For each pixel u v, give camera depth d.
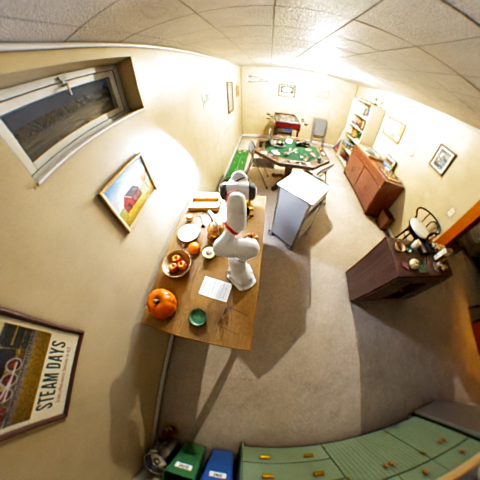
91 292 0.567
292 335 1.476
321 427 0.796
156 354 1.124
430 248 0.946
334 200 2.687
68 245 0.443
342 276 1.836
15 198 0.188
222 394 1.124
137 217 0.890
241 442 0.769
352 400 0.925
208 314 0.968
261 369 1.282
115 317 0.720
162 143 1.020
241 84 3.168
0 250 0.148
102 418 0.353
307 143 2.389
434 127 0.900
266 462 0.479
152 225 1.094
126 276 0.844
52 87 0.202
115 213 0.698
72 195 0.438
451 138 0.700
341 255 2.018
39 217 0.294
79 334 0.438
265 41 0.682
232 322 0.938
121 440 0.377
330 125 3.675
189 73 1.019
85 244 0.540
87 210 0.534
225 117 2.485
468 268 1.506
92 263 0.584
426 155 1.191
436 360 0.839
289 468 0.394
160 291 0.929
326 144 4.204
